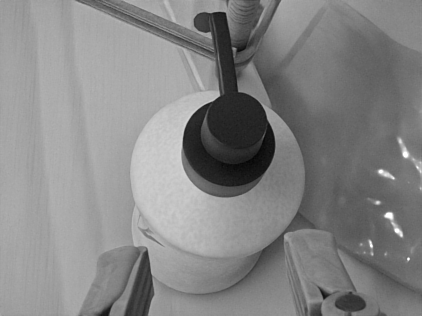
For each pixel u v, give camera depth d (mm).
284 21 393
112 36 379
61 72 368
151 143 226
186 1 313
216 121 179
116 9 271
